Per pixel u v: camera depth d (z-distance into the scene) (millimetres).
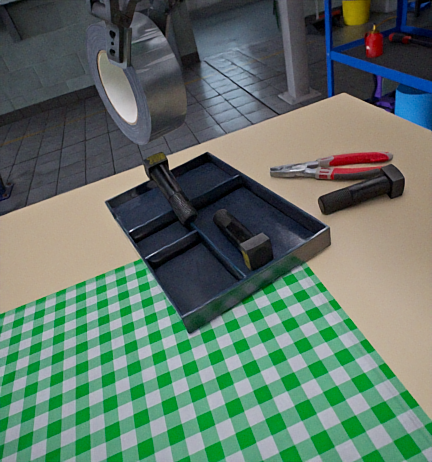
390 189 468
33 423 343
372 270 394
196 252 471
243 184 564
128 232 504
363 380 306
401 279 377
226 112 2797
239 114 2710
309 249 415
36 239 592
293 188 544
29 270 532
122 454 303
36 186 2522
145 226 512
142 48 362
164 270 458
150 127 397
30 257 557
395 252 406
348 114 690
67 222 612
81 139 3041
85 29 3651
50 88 3839
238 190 562
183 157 704
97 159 2647
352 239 436
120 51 342
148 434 311
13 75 3677
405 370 306
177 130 2735
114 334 403
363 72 2812
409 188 485
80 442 319
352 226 453
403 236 422
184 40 3977
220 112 2824
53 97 3892
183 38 3964
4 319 461
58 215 637
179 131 2712
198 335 378
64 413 343
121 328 408
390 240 422
